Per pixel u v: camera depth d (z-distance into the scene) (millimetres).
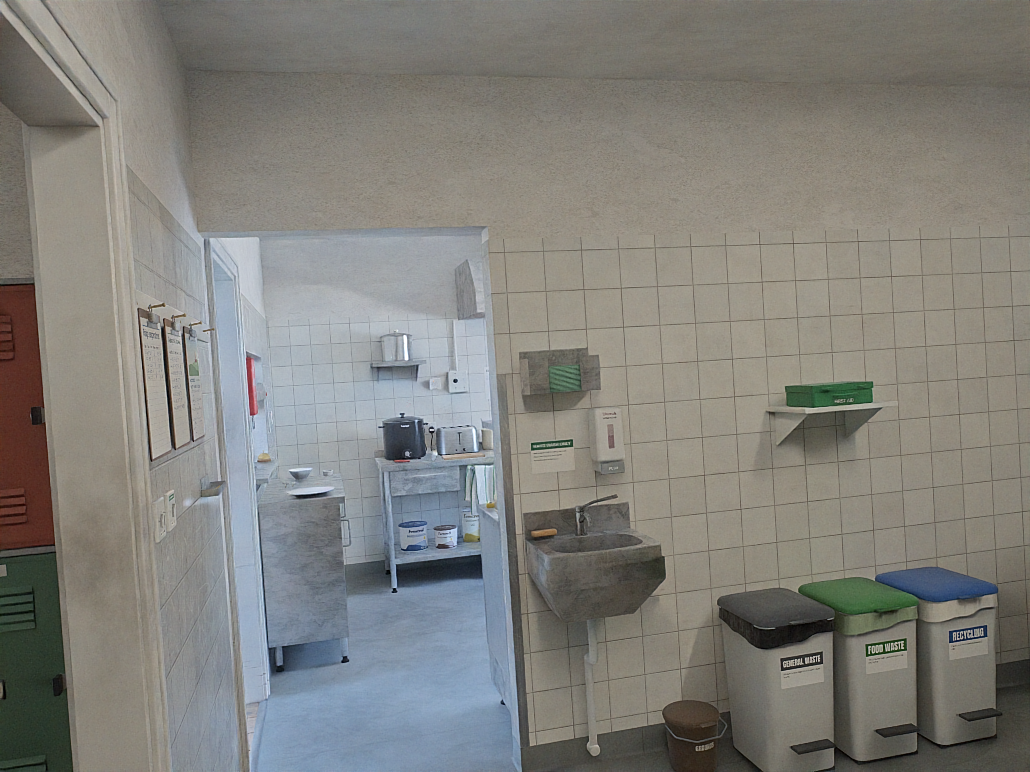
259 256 5901
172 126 2380
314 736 3473
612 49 2808
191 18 2368
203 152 2760
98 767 1537
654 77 3113
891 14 2664
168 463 1929
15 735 1679
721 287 3203
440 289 6390
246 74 2790
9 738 1676
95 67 1430
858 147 3346
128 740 1549
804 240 3286
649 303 3134
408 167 2921
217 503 2724
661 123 3144
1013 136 3522
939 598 2977
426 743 3339
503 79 2998
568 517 3055
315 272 6168
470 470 5750
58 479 1516
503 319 3001
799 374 3287
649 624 3148
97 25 1565
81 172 1520
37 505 1684
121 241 1567
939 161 3437
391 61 2788
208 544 2462
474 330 6450
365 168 2886
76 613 1525
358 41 2605
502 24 2547
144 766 1556
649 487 3142
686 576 3182
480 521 3706
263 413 5277
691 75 3118
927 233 3420
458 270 6240
